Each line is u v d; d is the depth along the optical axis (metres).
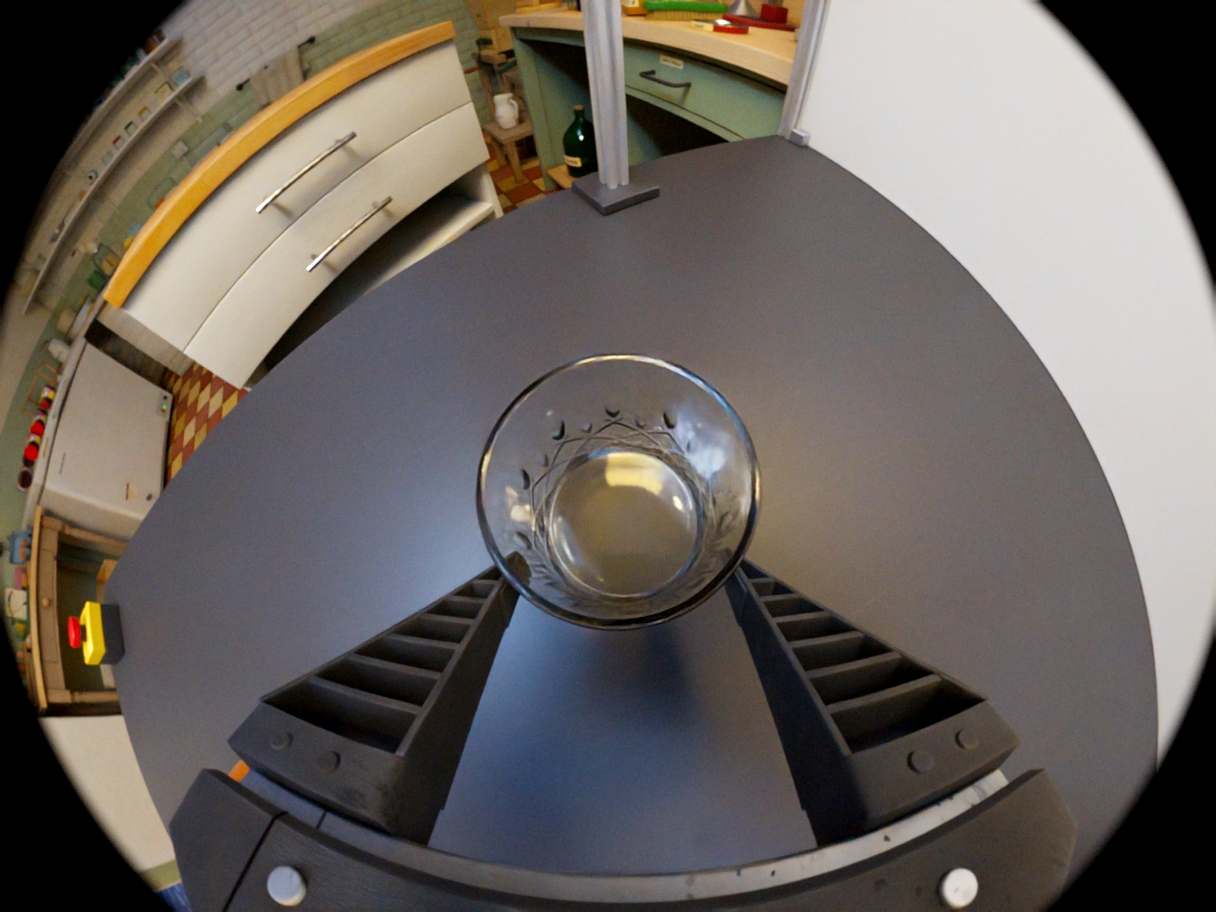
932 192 0.229
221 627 0.180
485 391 0.225
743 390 0.213
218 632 0.179
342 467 0.216
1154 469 0.099
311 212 0.439
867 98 0.212
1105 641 0.115
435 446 0.215
